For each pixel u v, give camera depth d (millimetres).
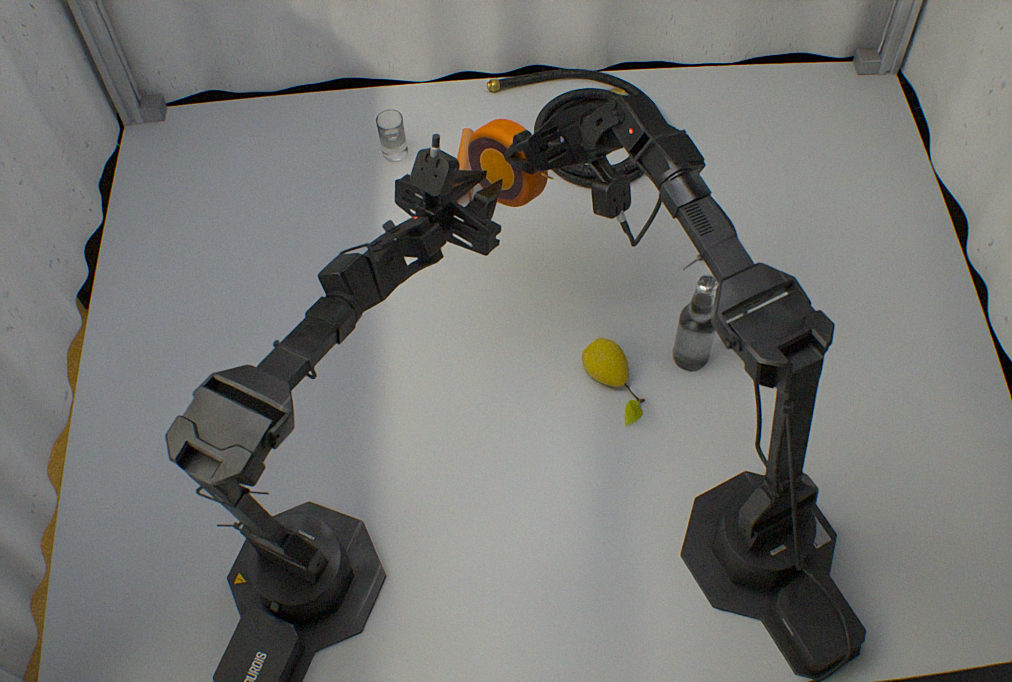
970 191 1623
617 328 1563
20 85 1400
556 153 1265
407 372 1536
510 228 1667
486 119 1792
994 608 1312
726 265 1096
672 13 1753
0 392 1325
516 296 1599
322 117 1810
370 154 1760
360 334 1573
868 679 1274
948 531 1373
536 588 1359
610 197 1248
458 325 1575
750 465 1439
